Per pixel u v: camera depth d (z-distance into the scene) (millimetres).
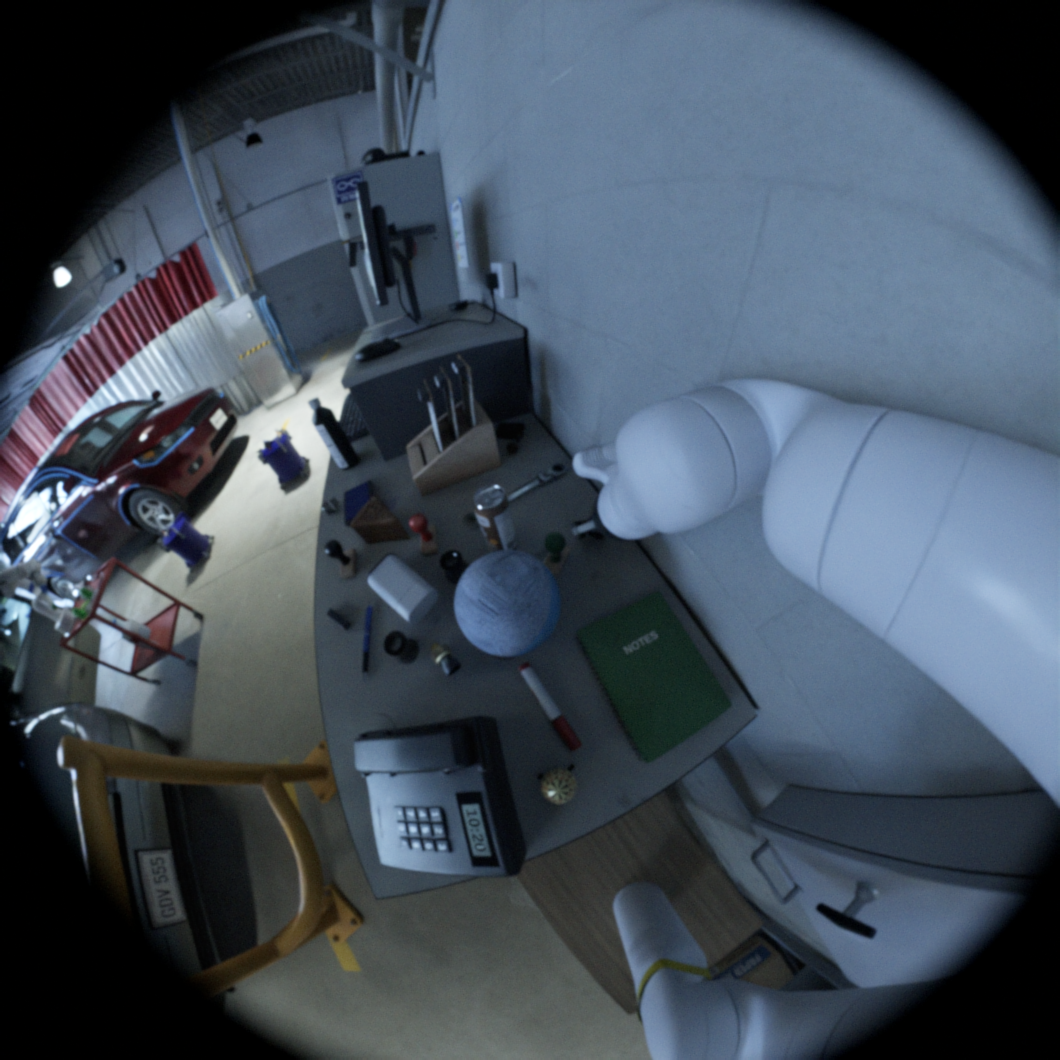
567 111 159
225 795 614
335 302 4911
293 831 446
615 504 250
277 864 501
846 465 57
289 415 2880
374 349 499
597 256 295
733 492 124
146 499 1241
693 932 217
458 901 598
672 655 385
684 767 301
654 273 240
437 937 475
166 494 1413
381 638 403
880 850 93
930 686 117
